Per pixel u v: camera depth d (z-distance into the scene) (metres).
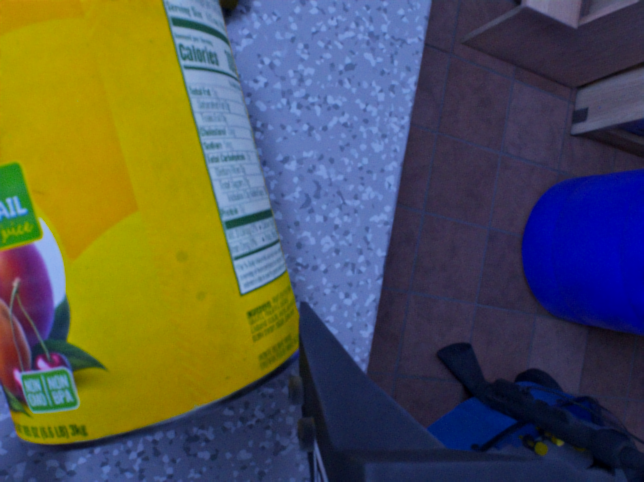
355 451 0.068
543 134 1.405
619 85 1.313
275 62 0.187
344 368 0.094
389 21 0.204
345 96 0.198
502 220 1.357
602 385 1.502
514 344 1.377
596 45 1.187
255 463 0.186
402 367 1.249
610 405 1.515
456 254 1.304
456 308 1.305
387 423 0.078
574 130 1.427
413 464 0.052
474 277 1.325
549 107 1.412
